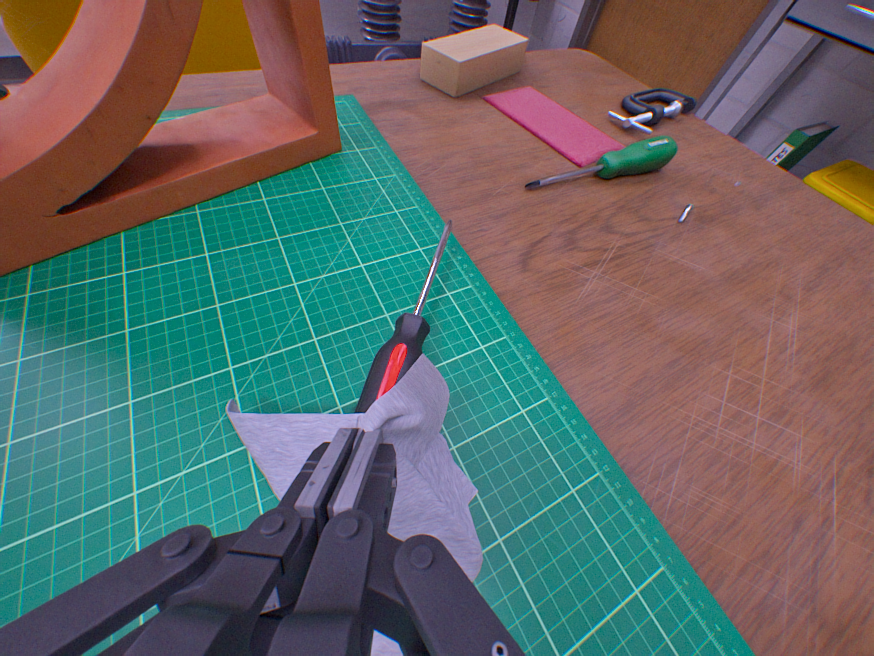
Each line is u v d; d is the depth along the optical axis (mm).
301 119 282
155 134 249
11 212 180
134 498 145
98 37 186
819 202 373
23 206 181
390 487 95
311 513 80
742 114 1469
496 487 166
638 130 415
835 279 299
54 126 180
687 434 198
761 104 1356
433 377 152
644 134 411
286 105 287
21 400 160
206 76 354
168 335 188
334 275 226
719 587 157
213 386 175
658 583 152
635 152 330
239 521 145
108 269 206
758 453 197
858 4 837
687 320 248
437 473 151
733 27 1464
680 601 150
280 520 72
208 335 191
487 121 378
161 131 252
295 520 74
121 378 172
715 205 342
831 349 251
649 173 360
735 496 181
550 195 314
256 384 179
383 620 66
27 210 184
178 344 186
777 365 235
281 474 143
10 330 178
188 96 328
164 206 231
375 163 302
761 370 231
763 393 221
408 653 66
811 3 899
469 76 394
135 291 200
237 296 207
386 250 245
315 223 251
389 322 211
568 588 147
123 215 217
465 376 197
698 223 320
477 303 229
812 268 304
